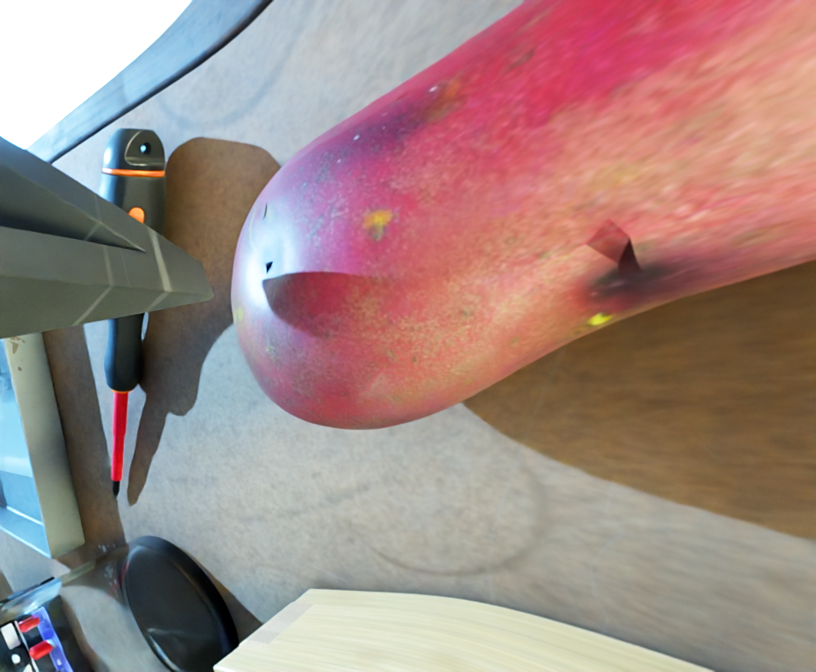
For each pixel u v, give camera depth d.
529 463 0.121
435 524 0.143
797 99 0.063
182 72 0.179
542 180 0.067
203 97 0.174
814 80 0.063
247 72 0.157
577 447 0.116
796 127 0.064
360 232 0.079
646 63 0.066
